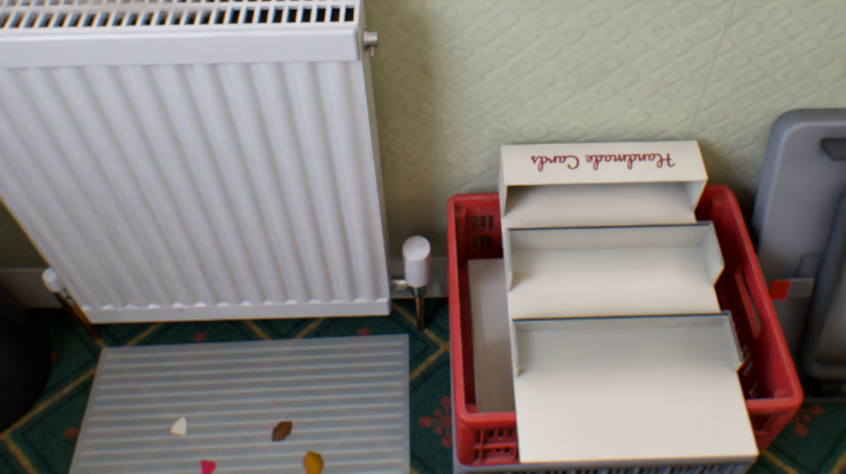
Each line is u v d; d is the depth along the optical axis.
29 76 0.790
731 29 0.914
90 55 0.770
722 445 0.859
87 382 1.246
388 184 1.116
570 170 1.005
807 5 0.890
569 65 0.950
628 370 0.913
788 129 0.996
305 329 1.307
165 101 0.831
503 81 0.967
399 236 1.217
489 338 1.073
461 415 0.885
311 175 0.934
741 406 0.887
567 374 0.910
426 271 1.143
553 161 1.014
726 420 0.877
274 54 0.777
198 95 0.826
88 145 0.879
